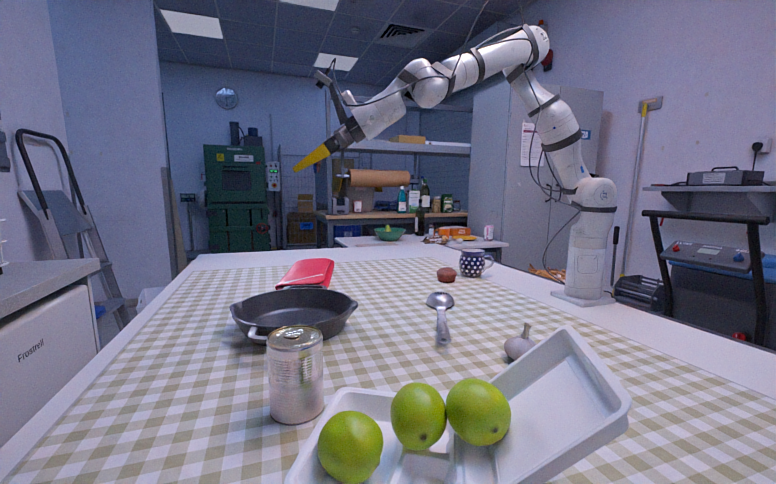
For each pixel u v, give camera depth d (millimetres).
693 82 2257
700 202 2253
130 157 3032
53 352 784
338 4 3575
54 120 1901
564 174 962
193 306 910
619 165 2749
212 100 5510
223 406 494
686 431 450
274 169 5335
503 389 428
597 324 811
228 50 4801
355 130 766
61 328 819
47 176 1812
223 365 608
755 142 1941
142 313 858
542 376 402
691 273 1617
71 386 542
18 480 367
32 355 714
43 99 1813
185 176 5556
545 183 2583
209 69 5428
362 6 3616
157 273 3248
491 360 634
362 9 3677
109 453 405
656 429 454
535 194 2568
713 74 2156
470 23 3966
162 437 432
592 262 934
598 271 939
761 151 1934
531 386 402
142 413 478
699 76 2225
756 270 1293
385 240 2406
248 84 5642
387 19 3888
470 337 732
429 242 2188
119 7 2842
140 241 3160
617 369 606
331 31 4203
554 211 2655
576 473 382
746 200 2039
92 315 983
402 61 5162
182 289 1061
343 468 339
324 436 360
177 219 3705
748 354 667
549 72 3357
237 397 516
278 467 387
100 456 401
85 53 2818
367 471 344
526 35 820
